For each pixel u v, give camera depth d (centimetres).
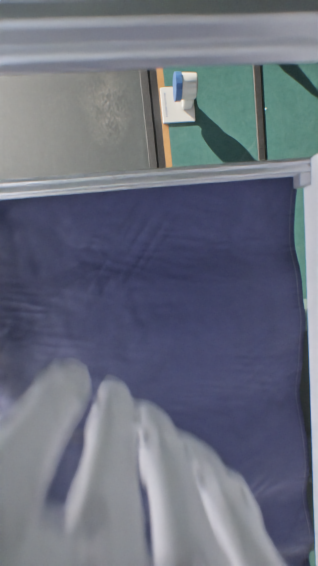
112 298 34.6
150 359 35.8
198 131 84.0
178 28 8.1
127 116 81.3
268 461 39.3
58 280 34.2
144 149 82.9
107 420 6.0
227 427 39.2
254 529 5.2
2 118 78.0
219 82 82.9
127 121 81.5
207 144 84.7
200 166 30.6
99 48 8.7
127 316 34.7
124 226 34.2
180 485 5.2
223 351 36.7
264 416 39.8
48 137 79.8
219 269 36.1
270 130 86.1
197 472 7.1
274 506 41.4
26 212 32.4
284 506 41.5
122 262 35.1
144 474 6.2
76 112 79.8
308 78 85.4
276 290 36.5
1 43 7.9
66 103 79.3
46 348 34.0
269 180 34.6
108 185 29.9
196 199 34.3
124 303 34.8
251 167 31.6
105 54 8.8
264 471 39.3
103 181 29.9
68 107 79.4
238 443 39.1
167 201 34.0
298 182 32.6
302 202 89.9
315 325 34.7
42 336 33.8
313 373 36.4
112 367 35.5
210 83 82.7
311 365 36.7
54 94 78.7
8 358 33.8
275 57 9.7
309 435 56.5
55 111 79.2
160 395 37.7
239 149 85.9
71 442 37.1
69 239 33.8
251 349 37.2
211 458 7.8
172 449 6.3
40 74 77.7
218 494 6.0
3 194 29.0
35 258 33.8
